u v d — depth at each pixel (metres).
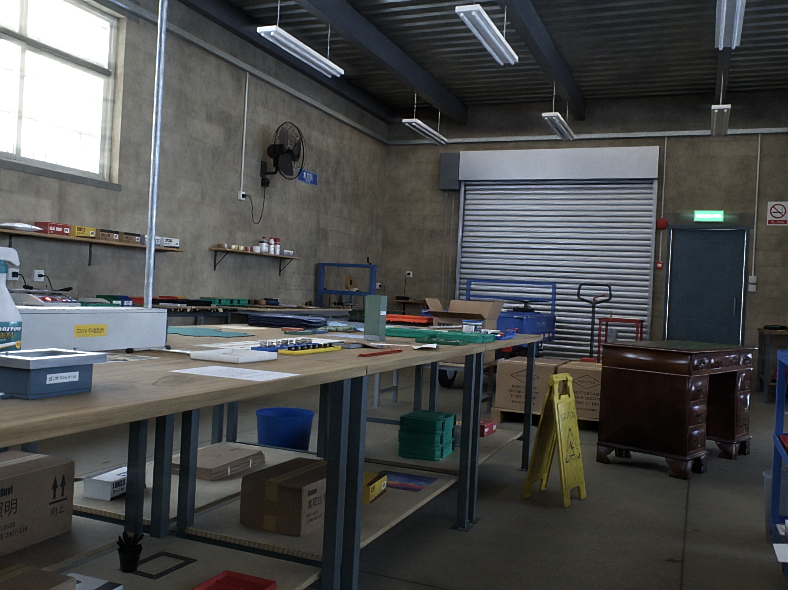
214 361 1.999
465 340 3.267
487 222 10.765
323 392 3.502
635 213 9.983
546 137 10.433
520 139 10.574
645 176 9.782
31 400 1.237
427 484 3.098
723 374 5.081
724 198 9.598
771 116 9.411
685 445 4.380
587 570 2.810
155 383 1.517
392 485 3.053
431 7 7.248
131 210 6.414
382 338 3.193
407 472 3.294
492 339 3.555
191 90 7.077
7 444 1.024
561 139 10.376
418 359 2.509
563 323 10.287
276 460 3.393
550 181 10.437
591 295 10.155
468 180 10.760
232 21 7.460
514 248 10.597
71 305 4.841
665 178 9.877
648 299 9.843
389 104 11.074
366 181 10.797
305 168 9.147
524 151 10.405
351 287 9.430
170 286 6.930
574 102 9.450
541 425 3.792
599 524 3.401
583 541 3.148
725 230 9.640
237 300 7.515
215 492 2.823
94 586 1.788
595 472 4.440
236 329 3.475
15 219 5.341
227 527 2.425
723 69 7.797
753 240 9.458
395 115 11.385
